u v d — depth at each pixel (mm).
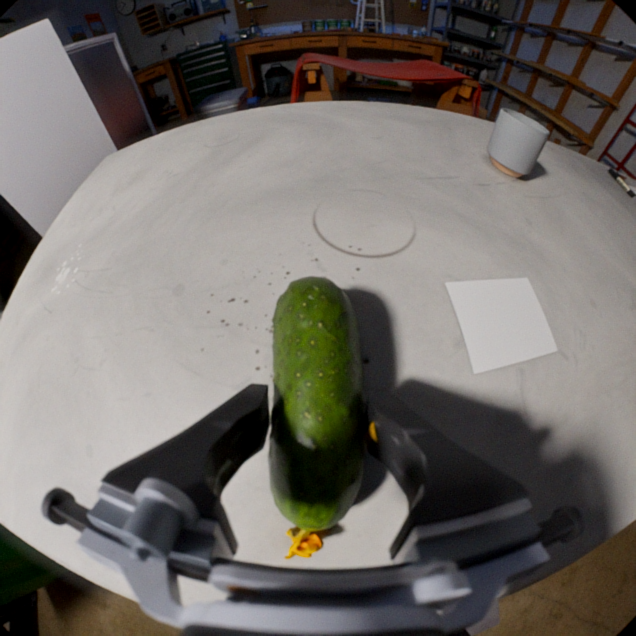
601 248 209
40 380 165
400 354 165
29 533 91
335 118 356
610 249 209
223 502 126
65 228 288
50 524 100
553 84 1147
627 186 305
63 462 129
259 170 276
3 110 234
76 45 398
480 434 135
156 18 1283
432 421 144
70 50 391
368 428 115
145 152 376
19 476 116
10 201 384
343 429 106
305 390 112
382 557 106
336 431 104
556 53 933
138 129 977
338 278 195
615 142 840
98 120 492
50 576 316
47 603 356
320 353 118
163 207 261
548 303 175
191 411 154
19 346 186
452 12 1392
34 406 151
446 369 158
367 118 355
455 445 78
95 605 413
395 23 1669
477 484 58
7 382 163
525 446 126
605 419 119
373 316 179
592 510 88
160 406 156
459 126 359
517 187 260
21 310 213
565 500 99
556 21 725
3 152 295
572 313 168
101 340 182
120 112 803
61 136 422
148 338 181
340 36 1576
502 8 1128
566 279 186
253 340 176
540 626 313
